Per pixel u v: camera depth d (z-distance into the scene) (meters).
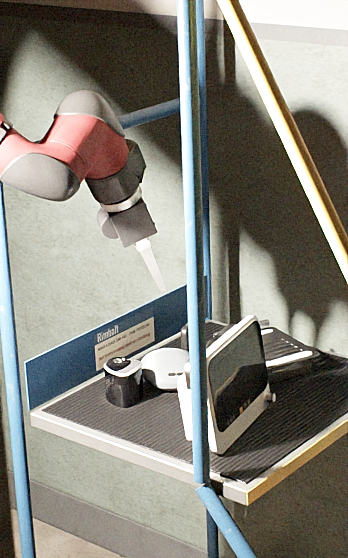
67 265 2.757
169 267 2.561
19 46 2.643
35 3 2.575
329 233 1.501
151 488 2.805
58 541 3.008
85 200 2.658
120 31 2.451
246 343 1.923
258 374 1.962
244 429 1.925
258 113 2.298
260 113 2.295
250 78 2.285
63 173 1.758
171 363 2.072
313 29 2.167
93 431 1.953
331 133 2.209
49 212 2.742
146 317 2.220
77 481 2.967
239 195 2.385
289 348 2.132
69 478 2.983
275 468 1.821
